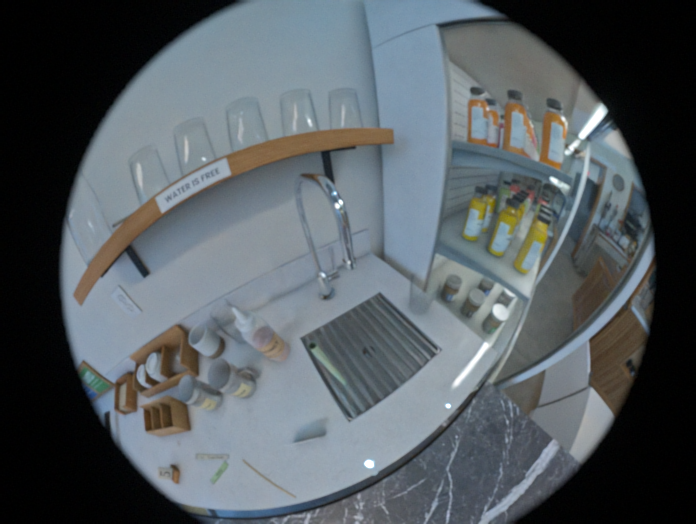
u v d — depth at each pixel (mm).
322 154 357
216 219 300
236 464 138
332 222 499
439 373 297
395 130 332
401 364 356
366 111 340
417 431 214
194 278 322
